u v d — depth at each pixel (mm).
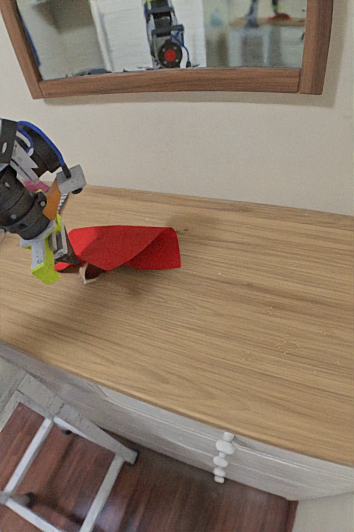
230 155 566
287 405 347
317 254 502
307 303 440
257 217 588
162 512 956
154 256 548
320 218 563
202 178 629
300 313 430
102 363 417
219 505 951
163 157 625
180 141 582
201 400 365
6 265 589
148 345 427
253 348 403
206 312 452
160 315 460
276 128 496
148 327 448
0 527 941
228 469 752
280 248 523
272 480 660
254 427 335
